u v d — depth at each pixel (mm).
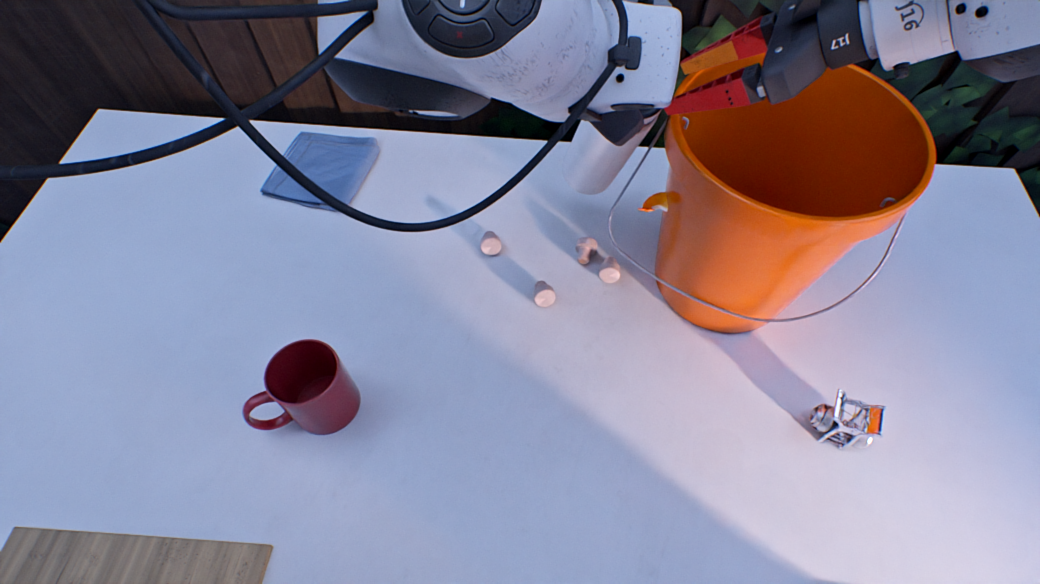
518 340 753
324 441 676
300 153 914
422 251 828
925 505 650
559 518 634
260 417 691
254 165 913
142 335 748
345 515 632
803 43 469
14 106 1071
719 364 739
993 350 758
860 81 628
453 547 617
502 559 611
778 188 768
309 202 869
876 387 726
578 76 365
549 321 769
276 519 629
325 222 854
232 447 671
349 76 347
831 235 522
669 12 386
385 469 660
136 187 884
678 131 568
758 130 721
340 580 598
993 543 630
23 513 630
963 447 687
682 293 709
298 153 914
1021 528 639
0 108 1072
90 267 803
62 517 628
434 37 282
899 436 692
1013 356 754
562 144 952
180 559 598
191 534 620
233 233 840
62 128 1100
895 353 753
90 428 681
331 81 953
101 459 661
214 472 655
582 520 634
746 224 538
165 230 840
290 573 601
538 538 623
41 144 1147
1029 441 692
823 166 706
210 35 903
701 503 646
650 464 668
